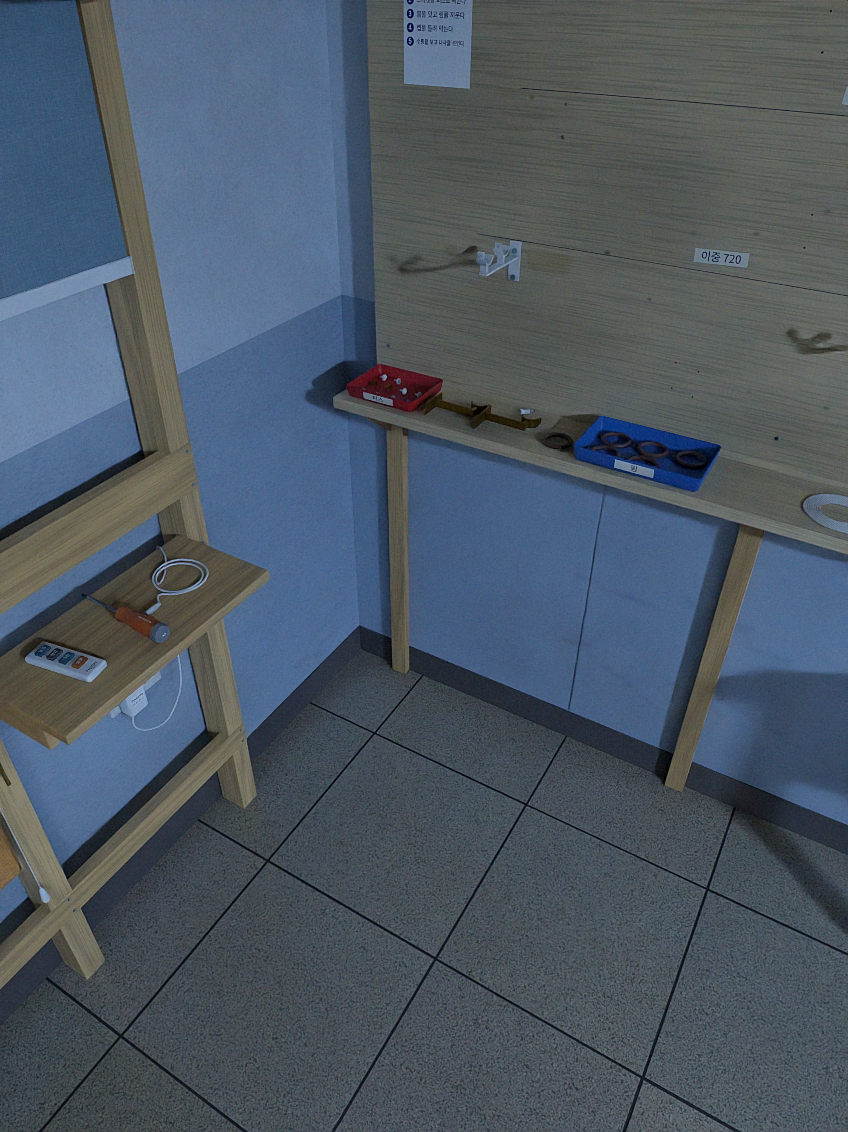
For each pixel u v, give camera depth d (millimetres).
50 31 931
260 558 1806
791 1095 1438
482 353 1600
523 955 1648
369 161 1558
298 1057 1489
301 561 1958
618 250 1359
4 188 943
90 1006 1558
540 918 1713
